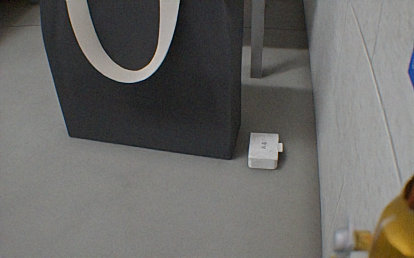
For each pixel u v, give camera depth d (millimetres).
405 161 367
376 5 490
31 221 852
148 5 771
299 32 1397
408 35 370
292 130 1045
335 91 785
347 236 198
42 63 1306
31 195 906
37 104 1149
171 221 854
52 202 892
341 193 662
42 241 815
